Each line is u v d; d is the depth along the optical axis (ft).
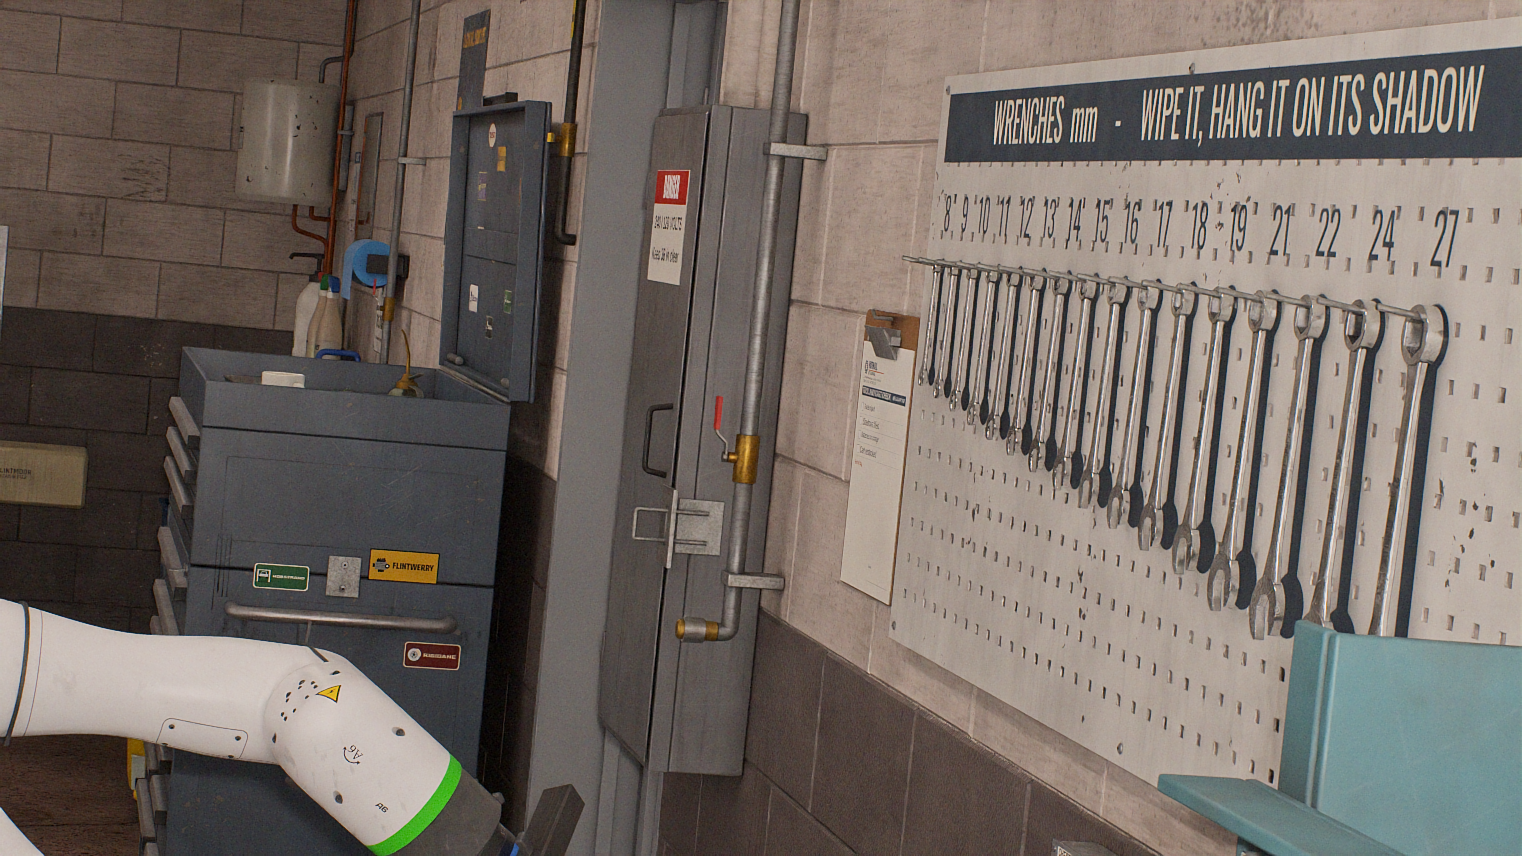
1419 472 6.910
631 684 13.647
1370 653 4.137
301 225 35.489
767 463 13.242
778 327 13.206
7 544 35.067
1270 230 7.877
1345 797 4.145
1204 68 8.428
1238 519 7.926
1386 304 7.159
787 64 12.751
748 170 13.124
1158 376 8.578
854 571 11.750
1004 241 10.077
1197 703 8.096
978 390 10.096
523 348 19.036
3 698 8.470
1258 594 7.577
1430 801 4.172
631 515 13.969
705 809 13.994
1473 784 4.184
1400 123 7.160
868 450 11.699
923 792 10.697
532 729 18.804
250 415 18.712
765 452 13.237
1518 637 6.395
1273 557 7.522
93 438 35.179
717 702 13.278
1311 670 4.193
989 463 10.026
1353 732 4.140
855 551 11.760
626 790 18.836
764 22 13.271
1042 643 9.360
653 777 18.716
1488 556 6.556
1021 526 9.650
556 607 18.654
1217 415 8.120
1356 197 7.373
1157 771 8.337
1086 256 9.258
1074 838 9.157
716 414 12.833
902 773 10.969
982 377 10.178
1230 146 8.187
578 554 18.657
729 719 13.295
